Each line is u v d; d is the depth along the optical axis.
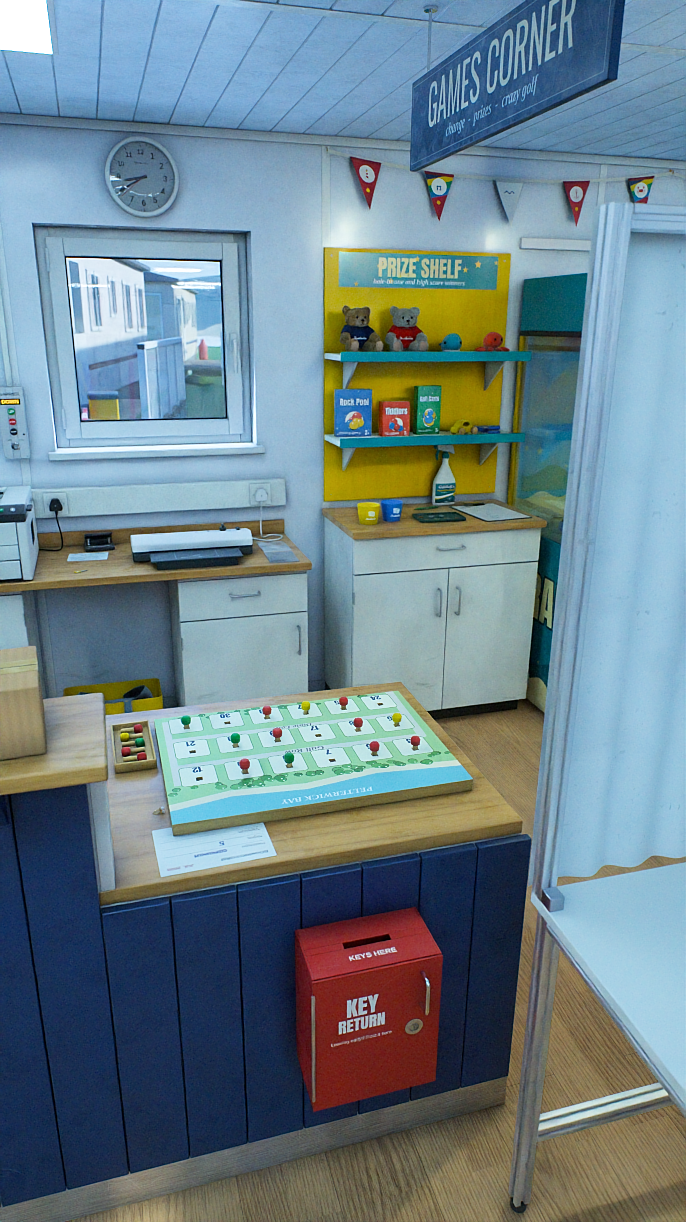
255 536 3.547
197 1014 1.534
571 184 3.458
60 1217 1.610
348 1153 1.754
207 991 1.523
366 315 3.270
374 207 3.289
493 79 1.610
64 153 2.937
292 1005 1.591
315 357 3.414
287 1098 1.666
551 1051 2.005
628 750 1.413
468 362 3.591
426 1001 1.458
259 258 3.230
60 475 3.283
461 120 1.755
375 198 3.279
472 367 3.603
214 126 3.018
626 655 1.336
